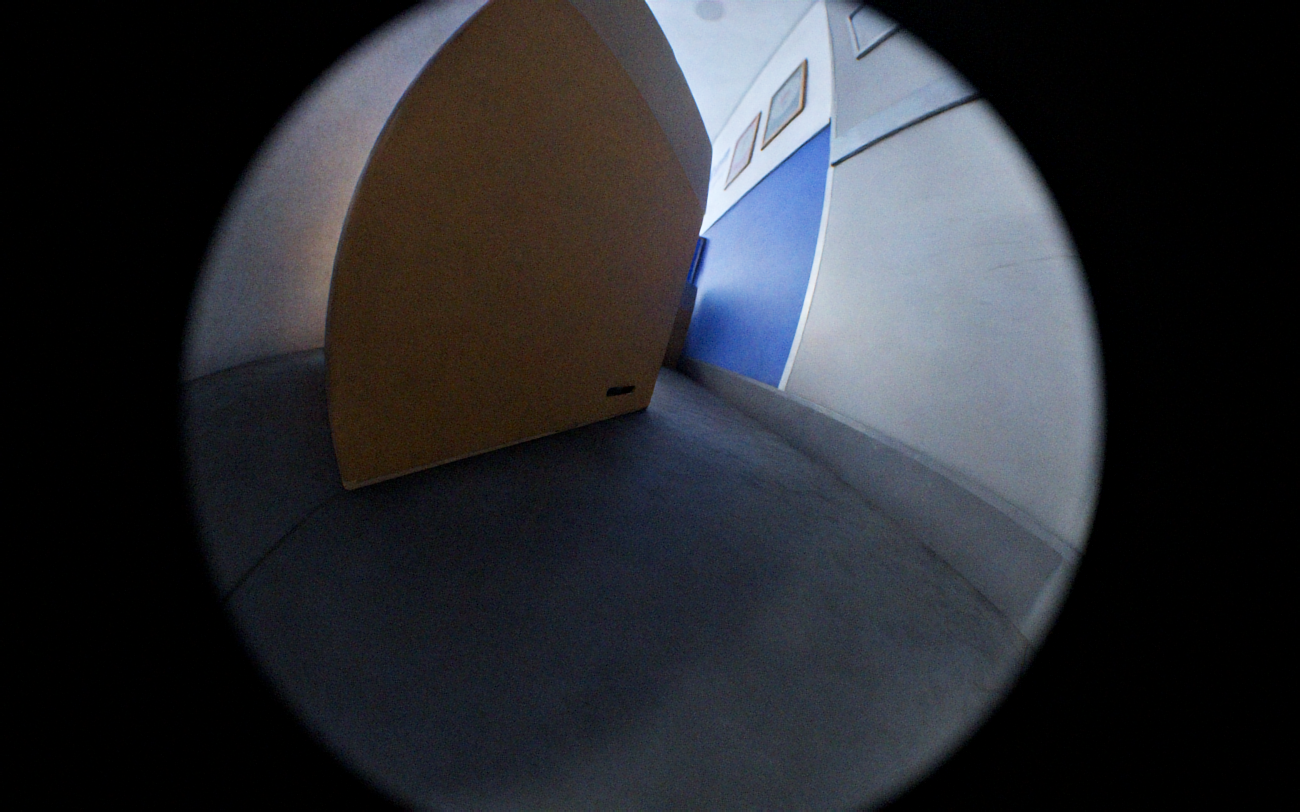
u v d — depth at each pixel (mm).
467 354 139
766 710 56
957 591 108
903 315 299
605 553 130
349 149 121
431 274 100
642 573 123
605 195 178
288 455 76
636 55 106
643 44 102
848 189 399
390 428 107
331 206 155
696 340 1376
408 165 60
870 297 372
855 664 70
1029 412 92
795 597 120
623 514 168
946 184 154
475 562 96
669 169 230
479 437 169
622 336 293
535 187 125
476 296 129
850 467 365
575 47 70
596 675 66
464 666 52
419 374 115
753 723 51
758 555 155
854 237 403
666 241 293
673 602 108
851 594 122
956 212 157
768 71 752
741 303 936
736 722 52
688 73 1073
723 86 1132
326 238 176
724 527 181
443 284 108
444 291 111
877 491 301
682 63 971
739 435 461
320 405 134
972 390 178
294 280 148
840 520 227
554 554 119
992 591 82
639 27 84
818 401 490
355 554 65
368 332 82
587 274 204
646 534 154
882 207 312
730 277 1081
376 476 103
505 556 106
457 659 53
